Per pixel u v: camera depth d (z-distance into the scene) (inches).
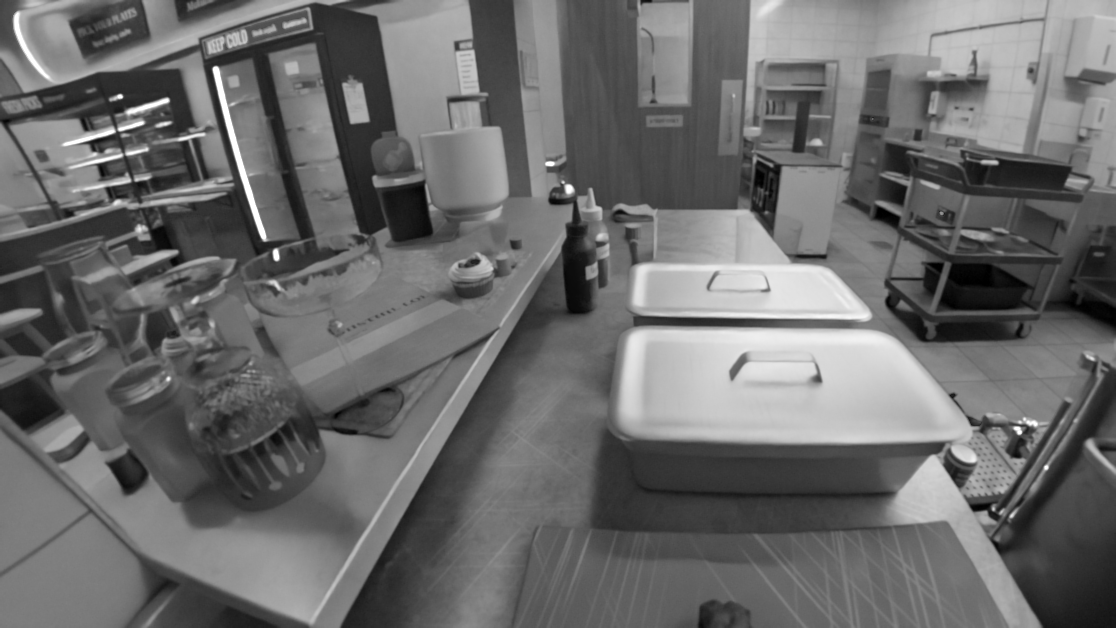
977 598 9.19
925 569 10.37
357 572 9.18
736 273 21.33
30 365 42.40
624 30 75.90
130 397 8.63
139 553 8.18
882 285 102.81
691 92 79.95
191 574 7.94
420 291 23.04
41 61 121.57
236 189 107.47
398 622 10.33
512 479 15.40
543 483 15.21
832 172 110.42
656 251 38.41
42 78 122.72
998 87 104.48
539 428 17.96
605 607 10.47
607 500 14.44
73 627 6.84
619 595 10.77
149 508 9.47
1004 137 104.45
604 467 15.86
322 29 87.10
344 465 11.82
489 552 12.59
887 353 15.71
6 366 42.16
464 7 105.05
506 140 44.24
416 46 110.80
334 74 93.07
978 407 58.86
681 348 16.88
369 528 9.89
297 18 85.08
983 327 80.76
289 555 8.90
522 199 45.76
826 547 11.59
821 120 195.33
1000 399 59.78
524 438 17.42
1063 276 85.89
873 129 154.34
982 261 67.52
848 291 20.77
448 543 12.85
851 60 182.84
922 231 81.69
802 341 16.91
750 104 198.41
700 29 74.69
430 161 29.88
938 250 71.02
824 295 20.74
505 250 29.96
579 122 84.29
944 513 12.52
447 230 35.12
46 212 137.96
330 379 15.38
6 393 47.32
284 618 7.49
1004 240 76.21
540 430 17.85
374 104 109.68
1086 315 81.14
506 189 33.47
